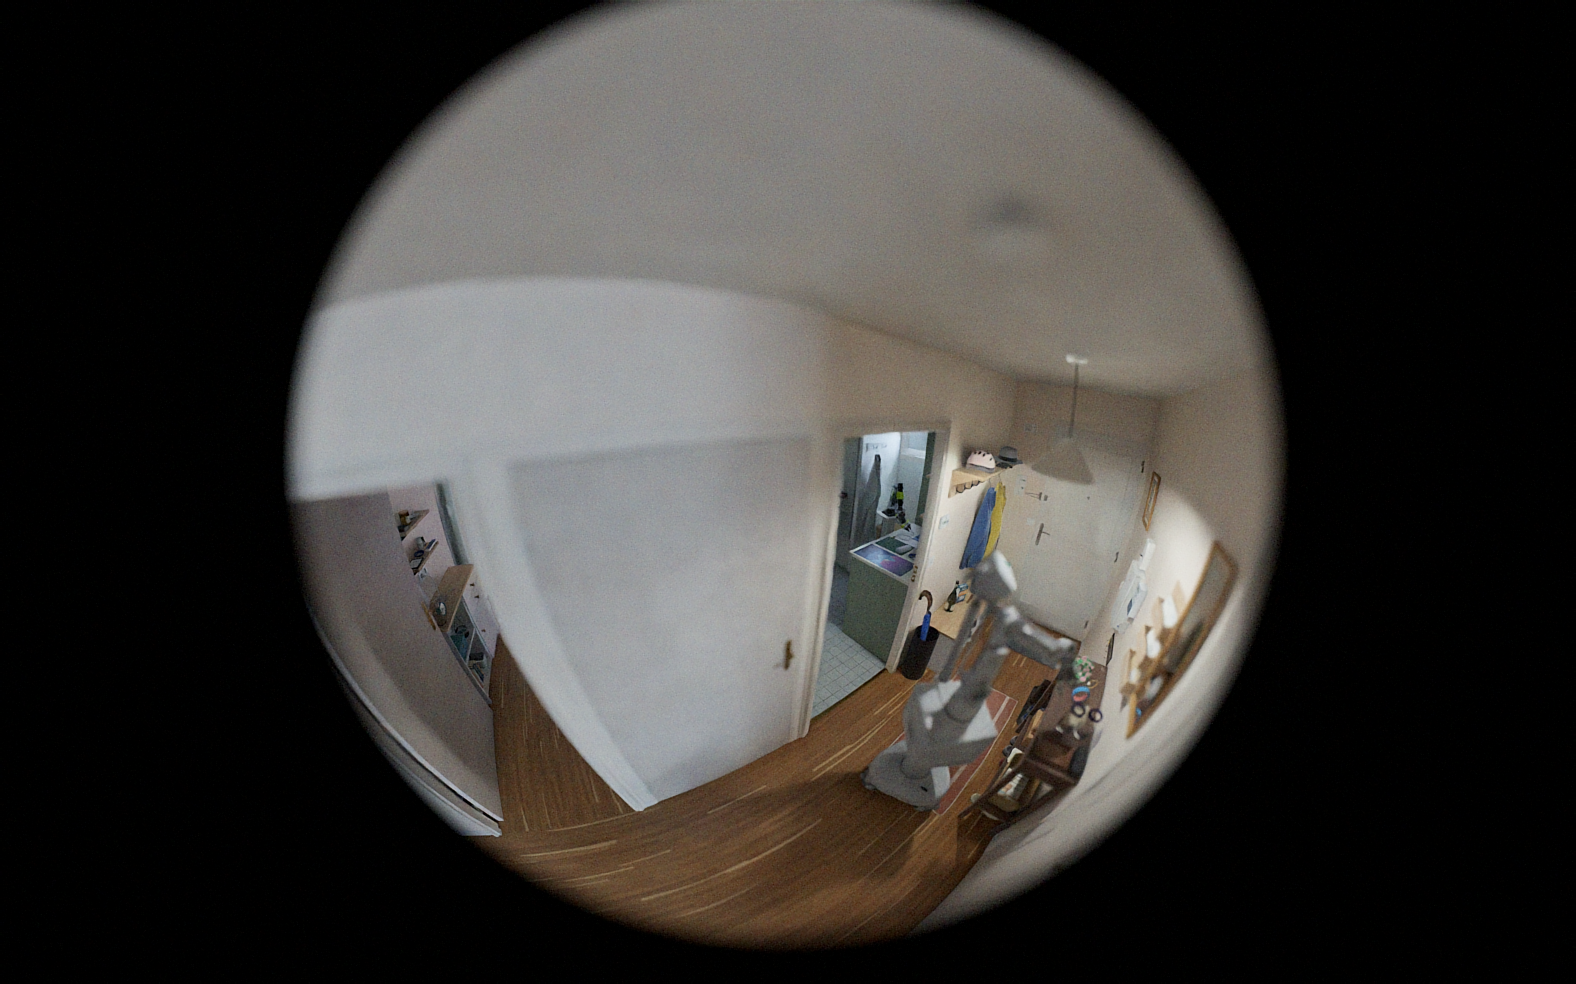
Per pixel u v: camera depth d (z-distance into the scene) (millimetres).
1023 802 697
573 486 688
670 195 320
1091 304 467
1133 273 274
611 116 153
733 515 993
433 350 406
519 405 571
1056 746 685
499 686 1455
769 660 1251
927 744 867
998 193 247
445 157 99
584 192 270
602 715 805
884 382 1304
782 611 1224
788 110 177
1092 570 2041
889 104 155
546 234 349
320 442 208
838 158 250
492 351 503
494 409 534
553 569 679
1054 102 84
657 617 892
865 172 271
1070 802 404
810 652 1406
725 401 896
